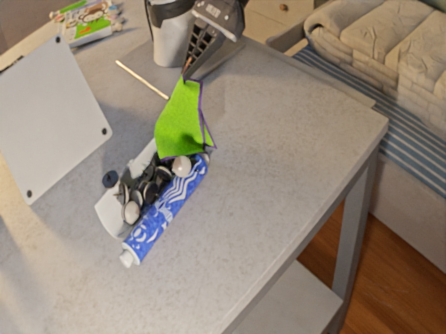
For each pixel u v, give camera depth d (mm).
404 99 1225
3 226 708
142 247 590
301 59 1487
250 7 2206
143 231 597
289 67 902
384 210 1389
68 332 540
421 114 1184
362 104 776
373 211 1446
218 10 600
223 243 609
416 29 1319
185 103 643
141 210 663
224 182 694
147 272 595
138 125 845
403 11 1422
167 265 598
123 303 564
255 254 587
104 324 544
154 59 996
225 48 982
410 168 1141
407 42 1263
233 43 993
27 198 734
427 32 1298
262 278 565
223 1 598
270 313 1086
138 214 631
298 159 702
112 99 934
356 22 1387
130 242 584
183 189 651
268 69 909
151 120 849
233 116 812
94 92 972
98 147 819
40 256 645
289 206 636
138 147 796
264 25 2178
